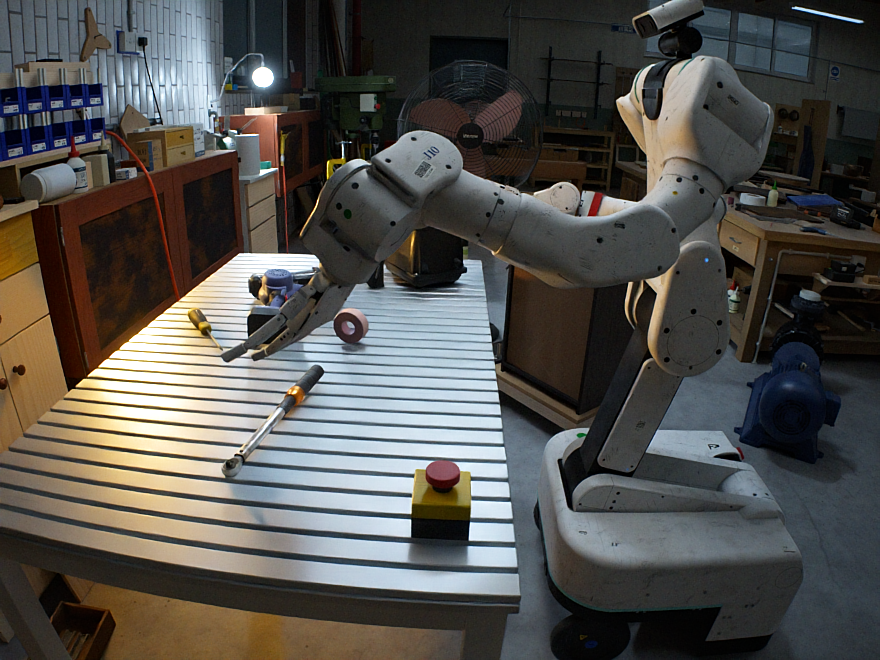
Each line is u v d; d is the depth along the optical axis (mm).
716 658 1176
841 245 2409
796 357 2200
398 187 612
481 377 1028
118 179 1650
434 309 1342
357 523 666
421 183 610
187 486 712
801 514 1648
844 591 1316
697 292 959
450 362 1082
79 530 610
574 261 650
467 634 603
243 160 2706
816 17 7095
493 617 589
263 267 1634
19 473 696
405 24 7669
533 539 1611
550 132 7766
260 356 728
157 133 1893
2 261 1106
